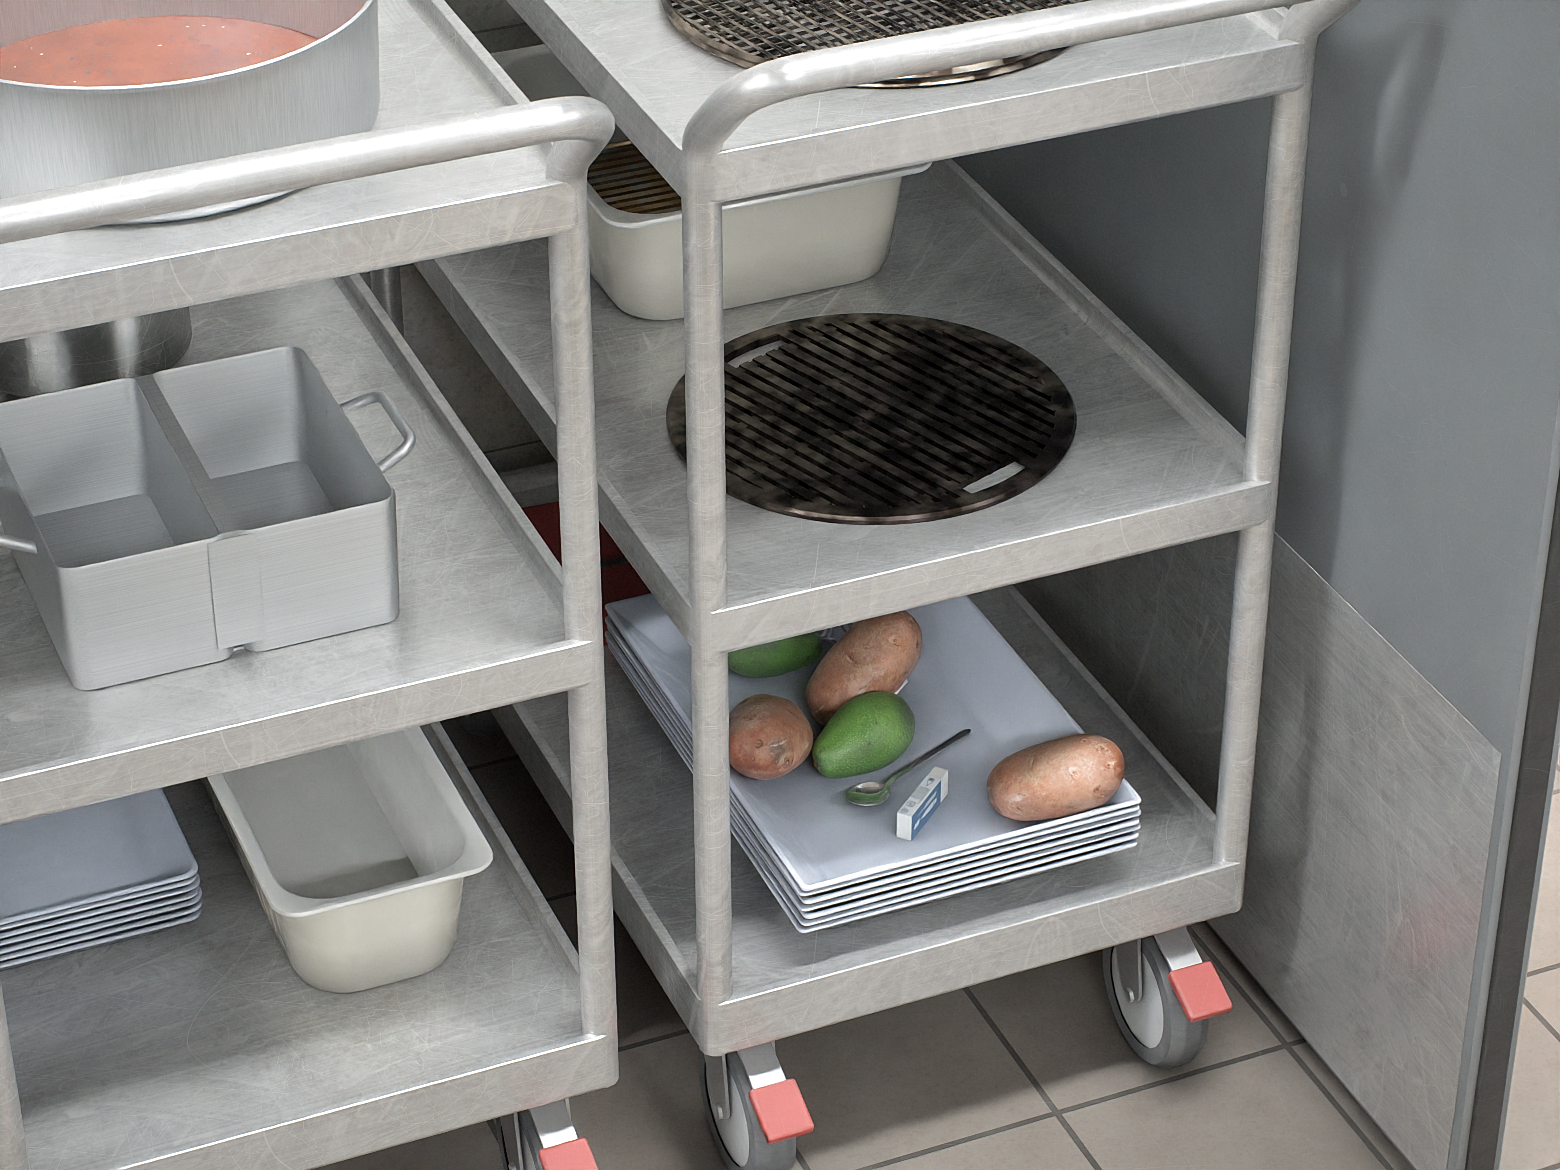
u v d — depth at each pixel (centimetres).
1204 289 263.6
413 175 215.0
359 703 224.3
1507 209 222.7
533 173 215.2
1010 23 209.5
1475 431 232.1
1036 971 284.9
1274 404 242.0
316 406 244.2
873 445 251.4
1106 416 255.8
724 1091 259.5
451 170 215.6
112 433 243.4
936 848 260.2
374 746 271.4
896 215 282.5
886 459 250.2
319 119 211.4
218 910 261.4
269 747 223.3
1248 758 258.3
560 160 208.9
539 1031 249.7
